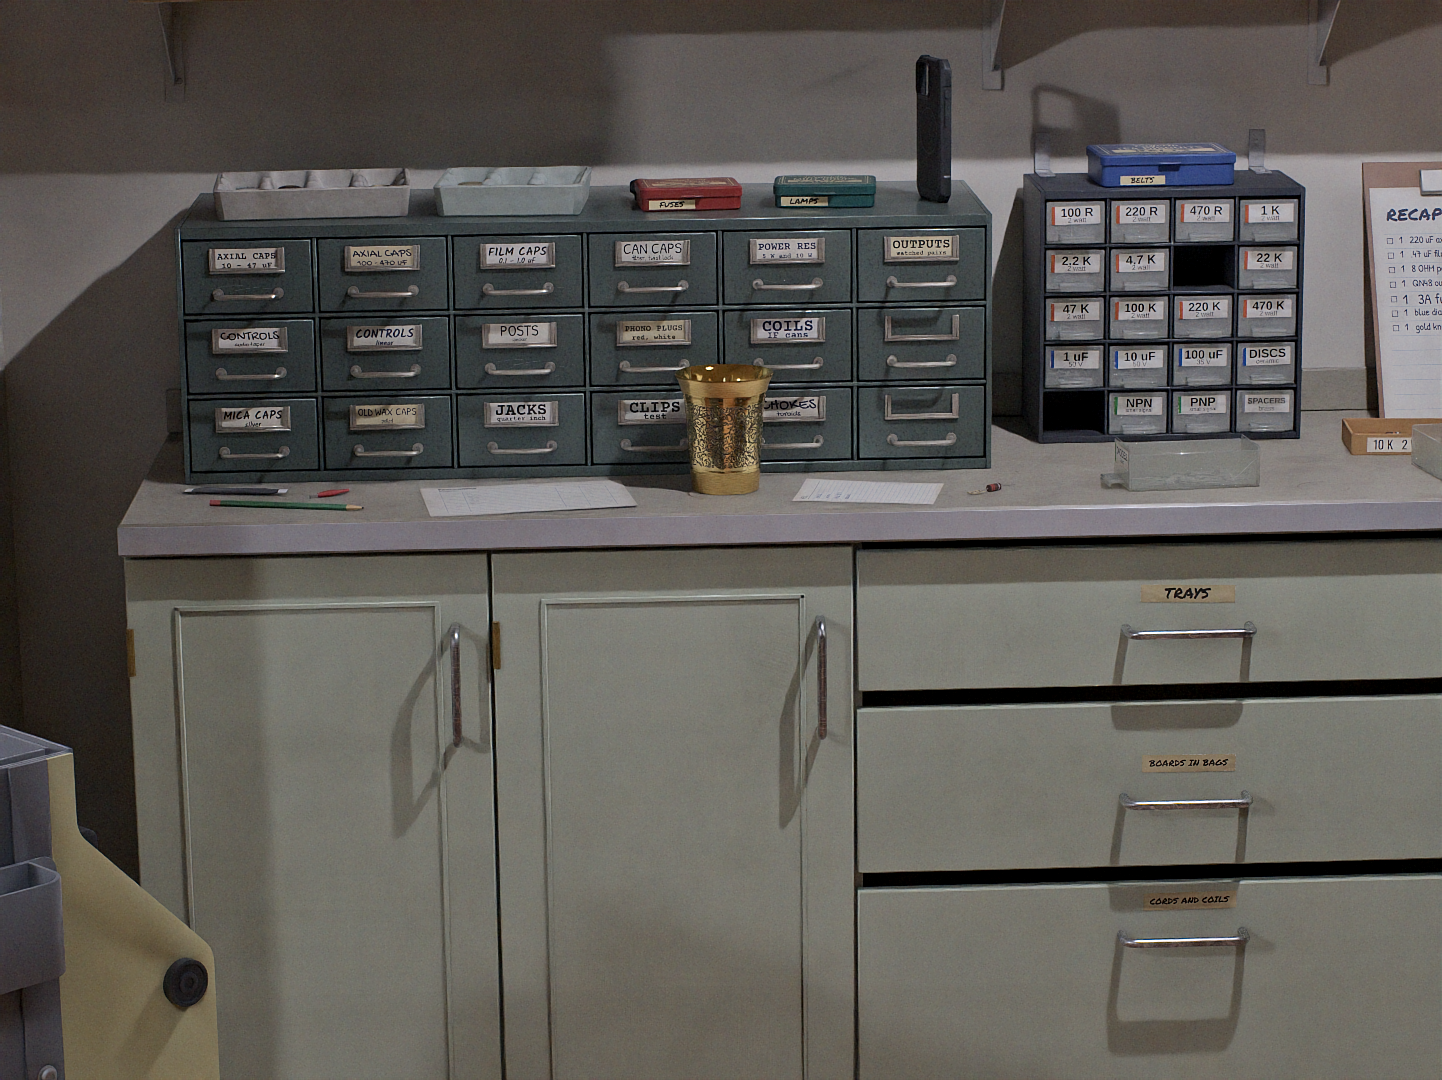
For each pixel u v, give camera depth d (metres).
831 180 4.050
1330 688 4.349
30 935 2.448
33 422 4.286
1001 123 4.254
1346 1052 4.011
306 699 3.876
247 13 4.191
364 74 4.212
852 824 3.931
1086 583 3.882
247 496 3.935
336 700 3.878
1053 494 3.897
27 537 4.315
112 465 4.301
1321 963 3.987
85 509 4.311
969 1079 4.000
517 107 4.227
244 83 4.209
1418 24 4.247
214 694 3.871
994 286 4.295
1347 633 3.906
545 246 3.955
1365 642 3.909
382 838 3.913
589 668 3.881
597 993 3.961
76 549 4.321
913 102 4.244
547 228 3.951
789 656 3.887
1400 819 3.954
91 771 4.381
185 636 3.856
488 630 3.869
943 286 3.954
